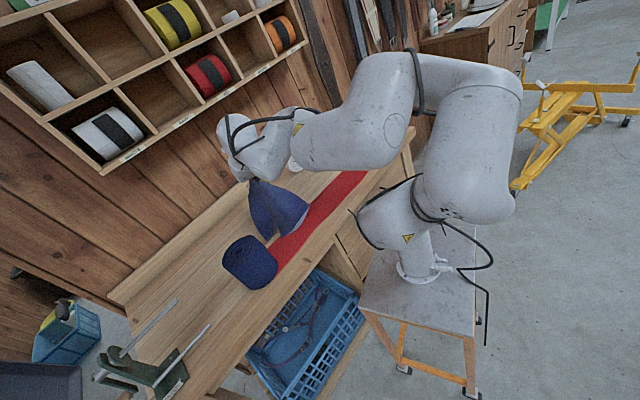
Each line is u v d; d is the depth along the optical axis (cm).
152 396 59.3
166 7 70.9
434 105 31.8
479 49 167.4
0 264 256.5
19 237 69.2
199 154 97.2
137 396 159.2
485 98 25.5
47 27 62.4
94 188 78.4
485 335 80.4
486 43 163.0
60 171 72.0
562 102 135.9
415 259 63.6
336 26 130.4
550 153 161.5
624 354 93.5
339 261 100.0
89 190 77.2
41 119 57.6
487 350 109.5
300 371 95.5
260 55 99.5
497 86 25.5
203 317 70.9
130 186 84.2
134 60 77.2
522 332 109.4
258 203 89.2
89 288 82.5
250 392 134.7
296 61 118.2
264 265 67.8
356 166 29.5
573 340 101.5
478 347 111.5
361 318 121.3
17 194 67.3
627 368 90.9
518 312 115.0
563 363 97.9
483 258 138.5
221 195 107.0
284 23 96.5
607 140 162.3
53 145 69.9
